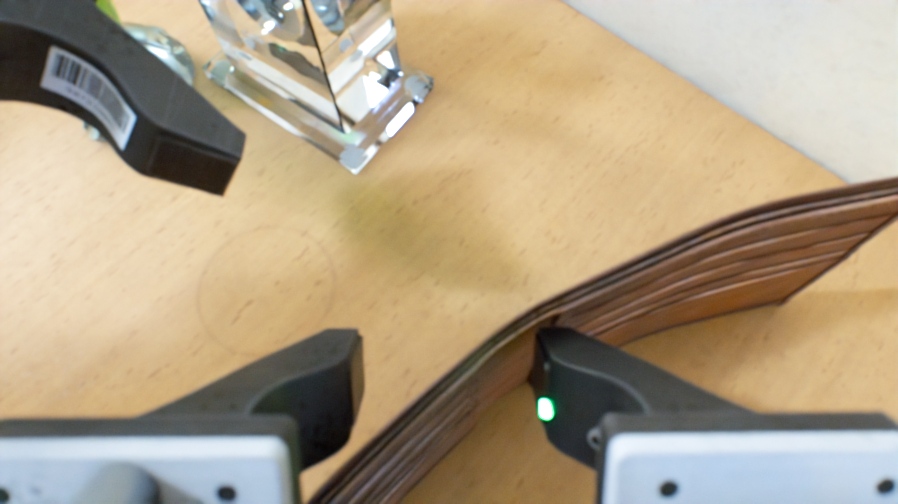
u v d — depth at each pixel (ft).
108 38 0.467
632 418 0.282
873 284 0.781
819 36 0.734
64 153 0.876
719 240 0.505
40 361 0.752
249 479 0.255
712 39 0.845
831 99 0.781
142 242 0.817
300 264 0.801
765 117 0.875
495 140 0.876
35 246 0.816
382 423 0.718
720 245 0.519
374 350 0.754
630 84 0.914
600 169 0.855
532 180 0.849
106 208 0.838
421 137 0.880
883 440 0.264
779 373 0.736
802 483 0.261
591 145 0.871
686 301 0.640
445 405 0.490
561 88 0.912
